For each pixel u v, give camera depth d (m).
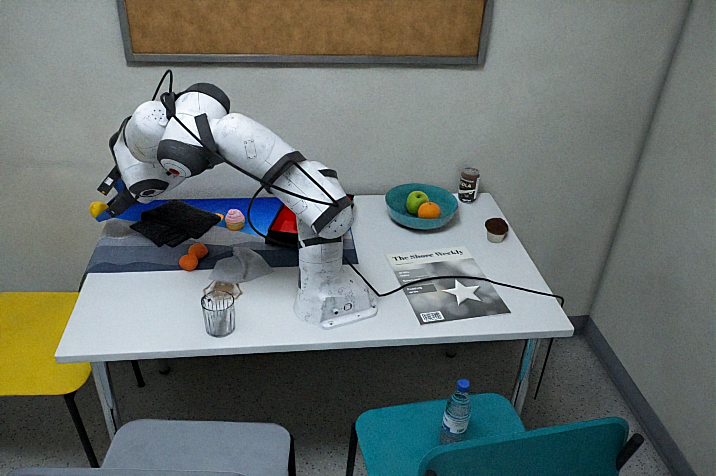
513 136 2.139
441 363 2.513
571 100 2.091
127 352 1.463
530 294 1.727
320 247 1.475
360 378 2.422
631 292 2.334
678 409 2.076
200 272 1.743
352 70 1.939
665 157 2.105
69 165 1.994
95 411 2.225
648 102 2.132
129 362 2.438
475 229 2.008
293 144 2.052
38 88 1.849
